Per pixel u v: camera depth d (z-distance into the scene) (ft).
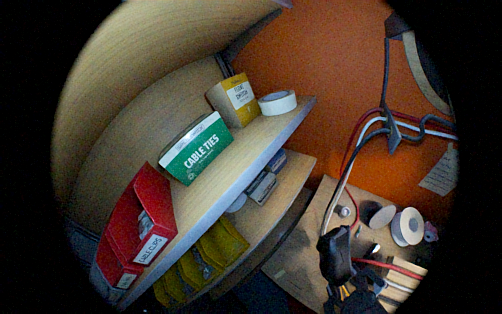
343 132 0.980
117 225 0.257
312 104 0.858
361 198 1.085
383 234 0.586
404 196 0.546
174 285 0.613
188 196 0.554
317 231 1.130
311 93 0.953
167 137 1.060
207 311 0.888
